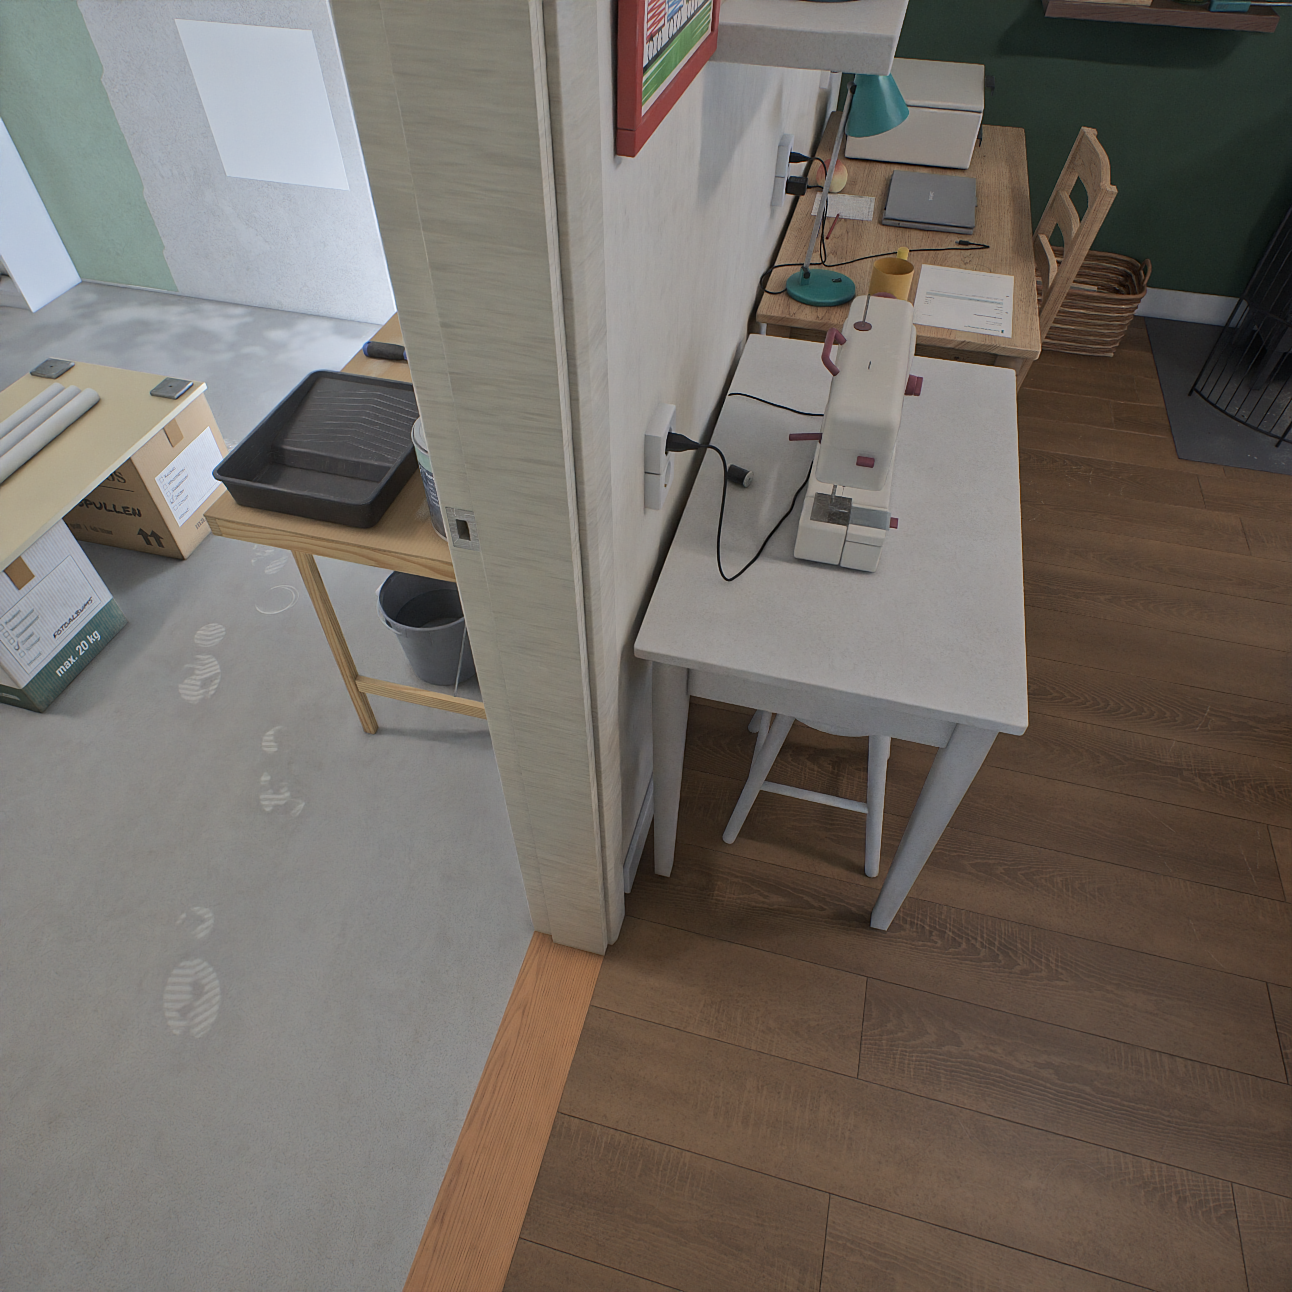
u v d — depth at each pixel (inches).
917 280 78.14
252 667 85.63
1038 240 88.85
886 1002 64.27
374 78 24.26
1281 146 115.58
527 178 24.69
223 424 113.54
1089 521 101.59
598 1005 63.97
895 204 87.13
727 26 39.35
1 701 82.06
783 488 58.38
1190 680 85.39
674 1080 60.57
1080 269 130.73
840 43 38.72
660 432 44.15
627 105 29.18
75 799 75.40
